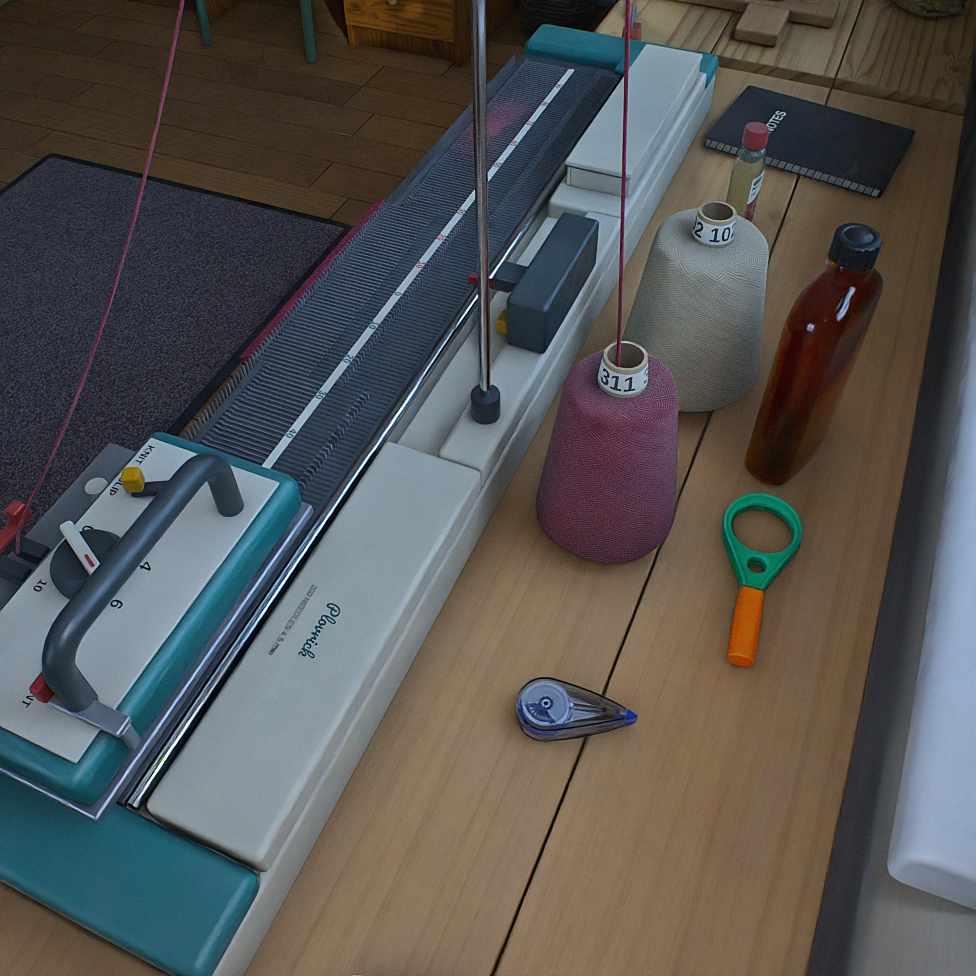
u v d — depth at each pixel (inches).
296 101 102.04
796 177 40.57
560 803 23.28
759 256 27.52
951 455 19.05
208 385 73.02
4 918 21.25
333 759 21.72
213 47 111.17
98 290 80.87
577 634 26.02
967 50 48.46
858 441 30.50
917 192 39.77
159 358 75.07
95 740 19.49
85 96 104.11
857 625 26.03
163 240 85.41
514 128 38.96
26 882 19.12
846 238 23.81
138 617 21.31
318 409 28.55
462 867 21.97
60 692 18.83
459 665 25.45
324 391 29.02
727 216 27.84
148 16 117.50
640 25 45.22
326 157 94.43
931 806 13.65
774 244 37.58
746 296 27.83
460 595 26.90
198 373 73.81
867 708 28.49
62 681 18.62
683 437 30.72
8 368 74.65
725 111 44.28
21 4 121.38
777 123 42.64
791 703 24.55
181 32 114.13
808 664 25.28
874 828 22.72
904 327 34.10
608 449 23.86
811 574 27.17
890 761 23.39
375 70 106.37
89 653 20.71
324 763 21.07
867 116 43.94
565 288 28.65
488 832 22.50
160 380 73.39
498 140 38.41
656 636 25.93
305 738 20.88
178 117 100.40
